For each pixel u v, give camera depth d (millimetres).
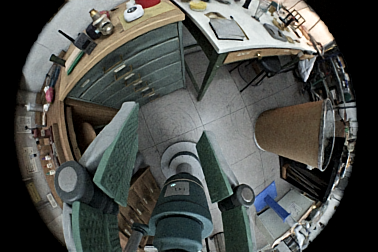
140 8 194
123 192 55
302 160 443
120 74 448
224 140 1143
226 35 226
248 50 309
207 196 1153
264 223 838
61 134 265
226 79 1136
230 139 1142
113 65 328
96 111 662
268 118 897
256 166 1135
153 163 1164
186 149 1107
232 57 346
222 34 222
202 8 229
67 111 340
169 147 1111
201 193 466
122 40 243
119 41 240
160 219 294
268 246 985
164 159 1113
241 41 245
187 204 340
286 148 614
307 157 376
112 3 200
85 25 222
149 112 1160
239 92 1134
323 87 665
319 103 296
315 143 298
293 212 604
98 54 236
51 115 269
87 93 407
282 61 825
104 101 601
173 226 240
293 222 356
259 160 1134
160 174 1163
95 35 210
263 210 1133
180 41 403
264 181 1134
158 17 230
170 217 287
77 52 206
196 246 176
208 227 291
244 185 62
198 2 216
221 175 68
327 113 226
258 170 1135
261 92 1126
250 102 1131
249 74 1127
